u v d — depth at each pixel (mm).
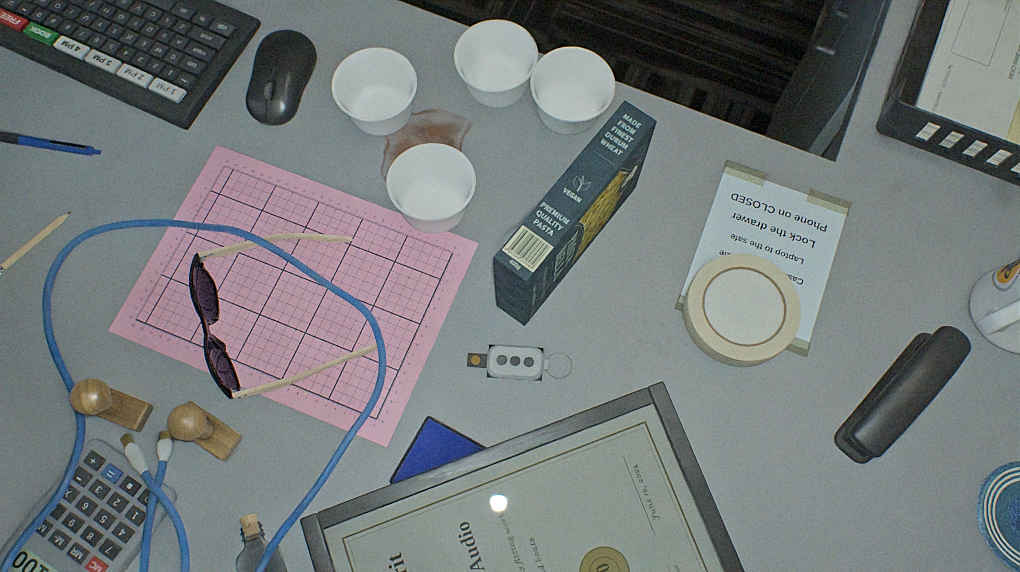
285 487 758
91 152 867
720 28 2043
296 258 800
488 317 810
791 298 788
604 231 840
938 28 912
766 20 2050
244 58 911
